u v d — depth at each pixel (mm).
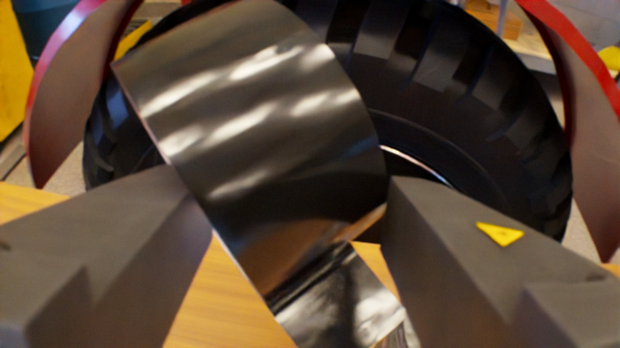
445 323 63
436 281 70
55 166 475
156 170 98
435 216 81
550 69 1532
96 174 404
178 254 78
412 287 83
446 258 66
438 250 71
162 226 67
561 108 1625
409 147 346
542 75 1905
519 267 59
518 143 306
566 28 220
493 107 289
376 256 280
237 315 237
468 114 302
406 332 179
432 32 282
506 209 370
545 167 322
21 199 294
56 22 1314
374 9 275
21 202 291
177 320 229
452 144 325
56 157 471
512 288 52
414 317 80
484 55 300
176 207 75
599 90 305
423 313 75
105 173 403
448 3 320
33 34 1321
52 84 370
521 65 322
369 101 307
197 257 95
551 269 59
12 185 306
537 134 328
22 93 1176
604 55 1513
